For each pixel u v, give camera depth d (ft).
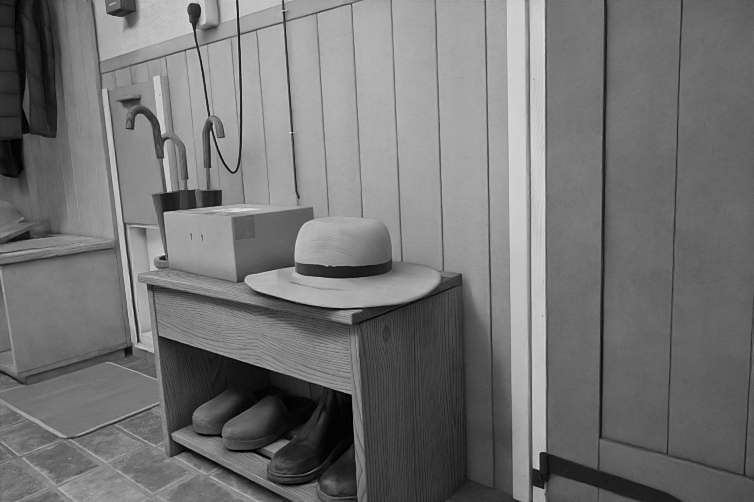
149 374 6.553
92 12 6.603
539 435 3.711
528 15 3.355
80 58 6.830
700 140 2.904
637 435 3.332
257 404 4.497
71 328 6.634
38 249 6.372
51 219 8.103
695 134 2.915
